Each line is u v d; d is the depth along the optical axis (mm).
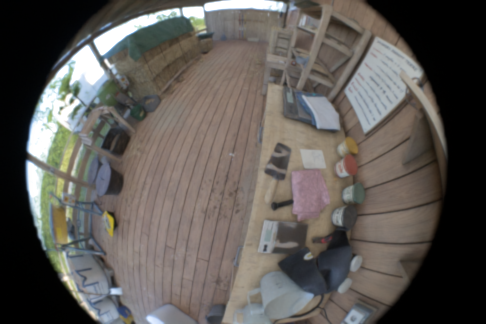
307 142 563
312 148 551
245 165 1435
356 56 264
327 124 542
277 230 404
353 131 520
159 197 1299
